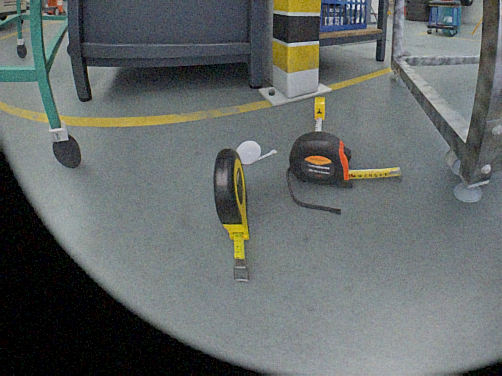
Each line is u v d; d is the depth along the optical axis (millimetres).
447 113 374
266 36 793
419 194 277
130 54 393
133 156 200
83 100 236
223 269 85
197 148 314
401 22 933
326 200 261
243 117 493
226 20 668
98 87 338
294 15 656
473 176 221
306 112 583
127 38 408
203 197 197
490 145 224
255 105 576
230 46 646
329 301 77
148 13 466
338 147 308
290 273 111
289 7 643
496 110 230
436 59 932
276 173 310
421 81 587
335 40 999
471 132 256
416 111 621
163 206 139
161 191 165
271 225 187
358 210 243
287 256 138
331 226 205
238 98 600
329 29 1047
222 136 384
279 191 264
